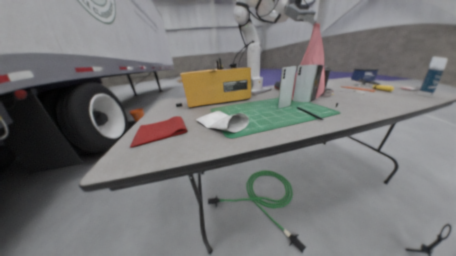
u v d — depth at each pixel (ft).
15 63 2.109
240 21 2.224
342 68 27.214
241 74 1.987
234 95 2.124
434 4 11.051
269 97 2.273
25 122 2.759
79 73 3.929
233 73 1.952
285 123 1.286
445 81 13.096
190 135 1.241
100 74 4.939
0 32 1.663
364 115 1.320
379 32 19.444
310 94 1.789
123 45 7.070
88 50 4.426
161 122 1.567
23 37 2.251
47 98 3.715
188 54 51.539
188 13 45.094
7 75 1.946
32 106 2.665
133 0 9.194
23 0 2.055
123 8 7.489
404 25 16.005
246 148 0.979
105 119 5.215
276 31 46.957
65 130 3.777
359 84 2.815
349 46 24.781
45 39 2.837
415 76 16.395
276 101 1.995
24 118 2.713
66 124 3.716
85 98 4.110
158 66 13.751
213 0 43.962
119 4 7.024
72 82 5.783
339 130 1.098
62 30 3.367
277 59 49.354
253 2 2.018
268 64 56.207
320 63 1.829
